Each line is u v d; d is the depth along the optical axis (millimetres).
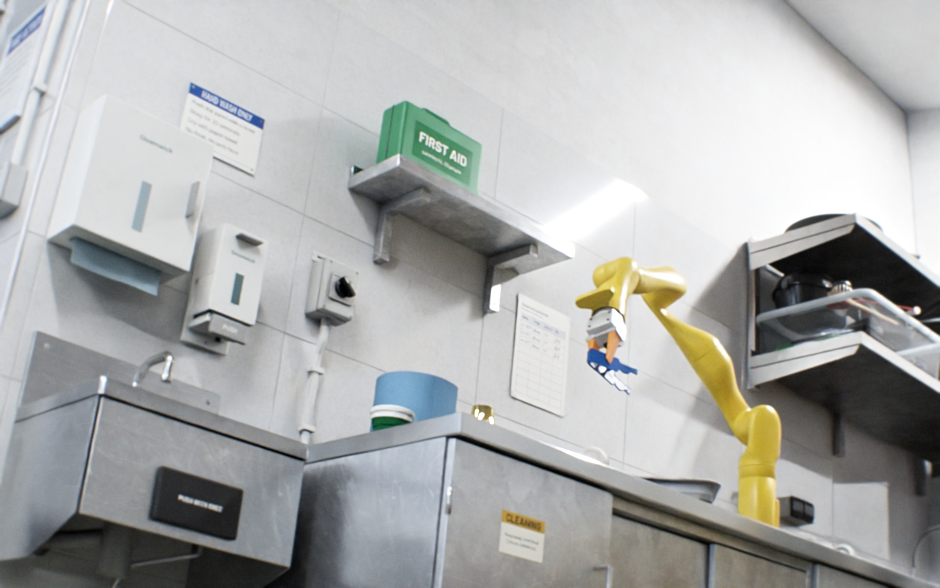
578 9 3833
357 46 3081
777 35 4805
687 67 4231
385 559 2065
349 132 2994
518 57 3553
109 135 2352
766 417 2933
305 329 2758
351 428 2789
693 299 3911
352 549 2140
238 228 2558
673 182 3992
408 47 3224
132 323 2439
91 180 2301
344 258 2891
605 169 3734
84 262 2311
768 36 4745
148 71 2601
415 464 2095
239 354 2613
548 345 3340
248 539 2094
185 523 1996
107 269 2348
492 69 3454
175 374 2486
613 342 2511
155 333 2473
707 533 2533
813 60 4994
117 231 2319
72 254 2294
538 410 3258
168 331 2497
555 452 2198
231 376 2585
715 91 4333
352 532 2157
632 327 3641
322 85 2965
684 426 3719
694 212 4042
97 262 2337
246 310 2525
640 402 3586
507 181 3381
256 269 2567
